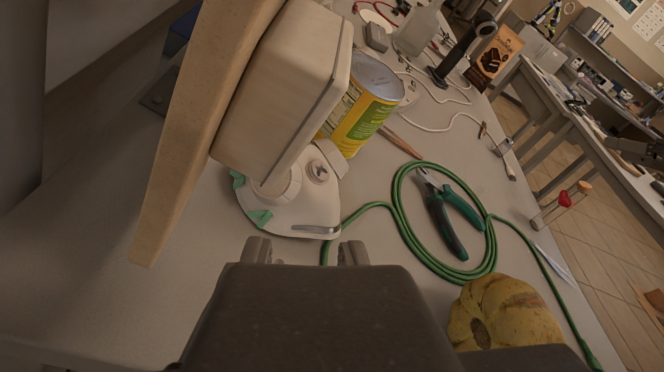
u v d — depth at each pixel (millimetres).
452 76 793
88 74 294
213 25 80
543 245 410
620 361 311
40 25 130
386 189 358
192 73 87
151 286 169
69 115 363
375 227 303
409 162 414
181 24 1116
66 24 307
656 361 1371
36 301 143
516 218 434
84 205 182
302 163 260
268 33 131
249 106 137
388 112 335
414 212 348
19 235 157
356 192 331
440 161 462
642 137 3982
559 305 329
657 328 1583
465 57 963
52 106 255
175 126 96
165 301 167
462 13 6381
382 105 322
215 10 78
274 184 160
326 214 246
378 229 303
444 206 381
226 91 97
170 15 458
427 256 295
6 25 120
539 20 3263
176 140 99
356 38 663
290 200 240
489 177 494
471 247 341
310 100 134
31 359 142
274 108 137
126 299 159
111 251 172
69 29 305
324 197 250
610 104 3196
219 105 96
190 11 1209
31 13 123
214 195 244
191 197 231
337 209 253
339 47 152
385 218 320
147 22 390
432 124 542
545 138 3267
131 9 389
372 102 319
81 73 280
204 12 79
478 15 643
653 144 431
